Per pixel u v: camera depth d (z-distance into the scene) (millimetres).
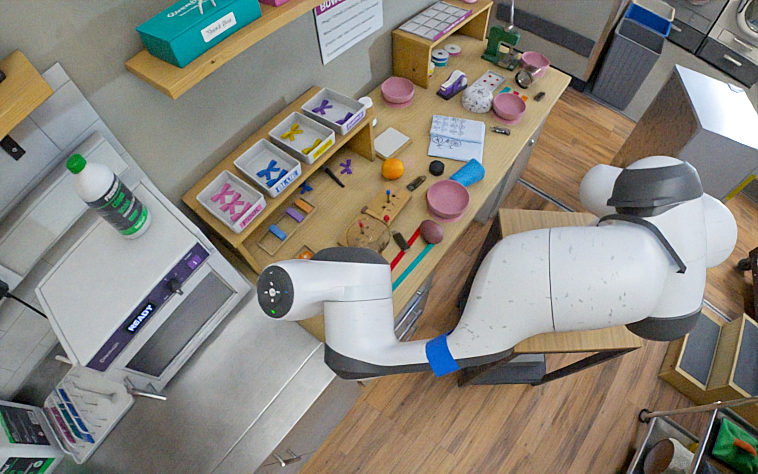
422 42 1145
